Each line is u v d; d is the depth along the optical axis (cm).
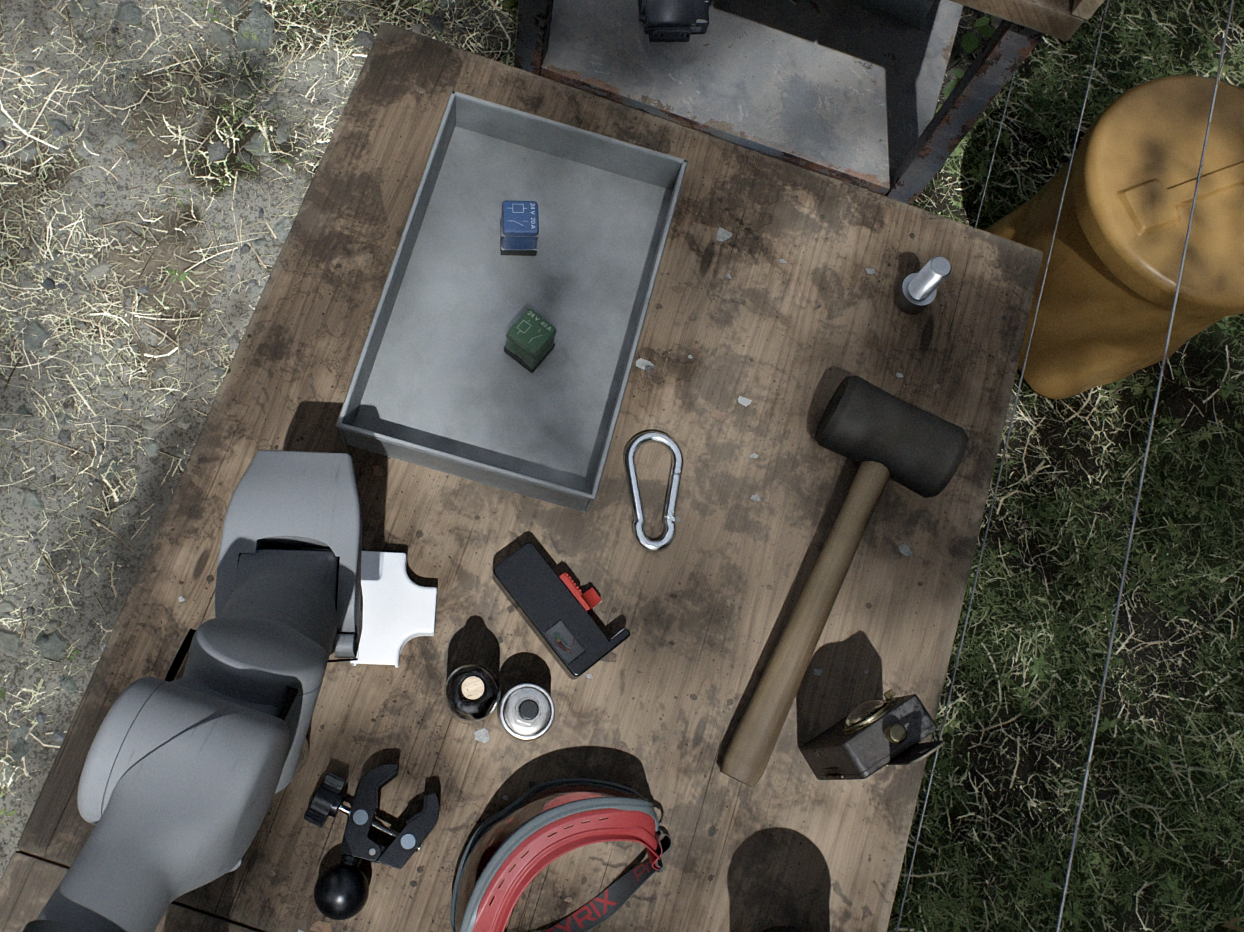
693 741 88.1
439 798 85.1
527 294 95.7
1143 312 165.0
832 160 147.2
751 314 97.7
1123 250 156.4
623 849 85.6
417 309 94.4
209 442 90.1
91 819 48.0
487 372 93.6
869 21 153.2
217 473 89.5
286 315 93.4
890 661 91.3
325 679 86.4
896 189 145.9
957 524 94.8
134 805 45.6
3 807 160.2
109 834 44.7
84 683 165.5
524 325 90.4
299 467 73.5
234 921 81.9
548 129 95.6
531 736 81.9
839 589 89.5
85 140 186.6
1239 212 159.0
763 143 146.8
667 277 97.8
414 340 93.6
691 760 87.7
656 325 96.5
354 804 82.0
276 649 55.6
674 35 146.9
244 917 81.7
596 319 95.8
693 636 90.2
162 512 172.8
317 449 90.8
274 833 83.3
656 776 87.2
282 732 49.9
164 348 179.2
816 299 98.7
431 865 83.9
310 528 70.6
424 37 101.2
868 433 89.9
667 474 93.3
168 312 180.7
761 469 94.3
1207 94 163.5
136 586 86.7
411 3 199.3
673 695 88.9
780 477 94.3
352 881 79.9
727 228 99.5
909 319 99.1
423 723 86.4
